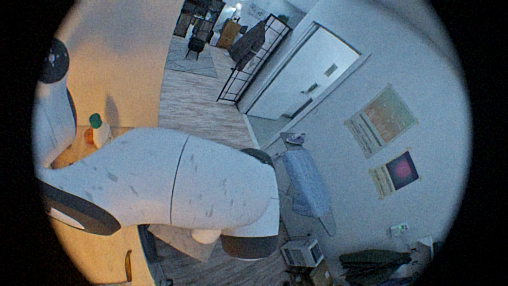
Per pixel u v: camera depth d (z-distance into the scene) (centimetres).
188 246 55.5
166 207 9.2
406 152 72.1
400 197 70.9
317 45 171.7
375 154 96.2
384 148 89.6
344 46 200.5
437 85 43.6
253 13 373.2
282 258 139.0
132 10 21.2
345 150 120.9
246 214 12.2
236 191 11.9
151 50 35.8
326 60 201.3
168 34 34.2
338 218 117.7
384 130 89.9
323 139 141.1
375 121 96.7
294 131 172.4
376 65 90.5
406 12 42.8
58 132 6.9
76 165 5.3
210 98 246.5
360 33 96.3
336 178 126.4
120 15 20.0
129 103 48.5
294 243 143.7
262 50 188.0
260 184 13.6
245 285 97.3
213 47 395.7
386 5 59.7
